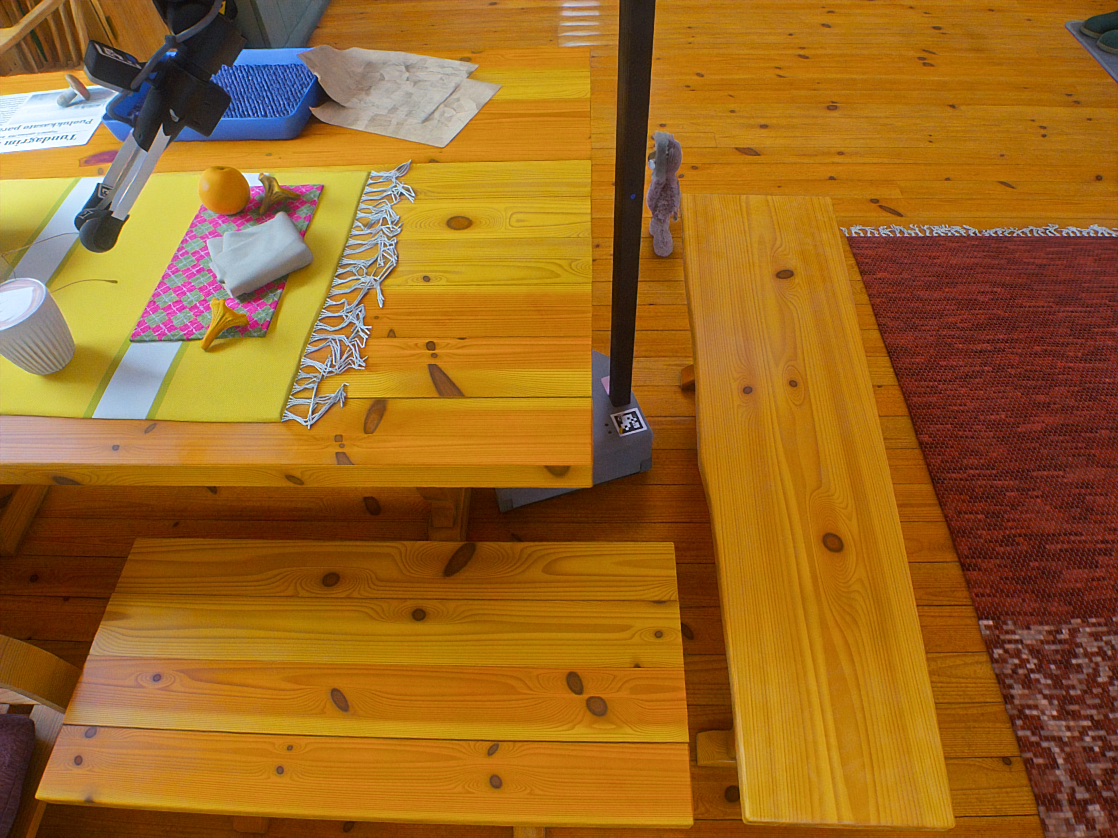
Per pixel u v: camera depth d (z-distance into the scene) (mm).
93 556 1515
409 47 2900
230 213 1003
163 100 730
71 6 1639
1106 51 2740
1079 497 1516
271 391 818
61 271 966
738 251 1401
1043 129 2411
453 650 924
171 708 886
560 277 922
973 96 2550
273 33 2537
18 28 1409
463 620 948
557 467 748
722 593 977
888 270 1975
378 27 3030
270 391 818
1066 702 1259
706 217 1469
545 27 2968
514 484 776
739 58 2755
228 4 745
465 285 919
